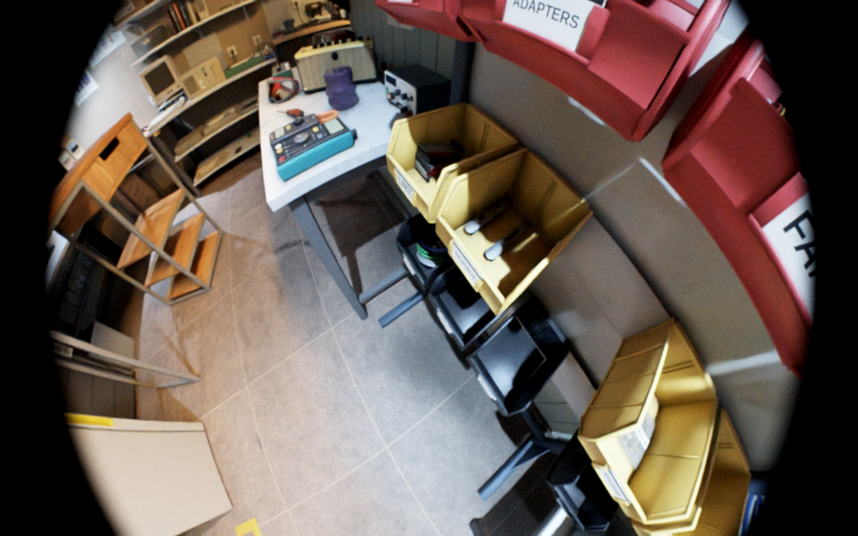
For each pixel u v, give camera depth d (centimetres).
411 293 114.3
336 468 74.1
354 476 73.5
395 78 44.5
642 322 23.5
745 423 9.8
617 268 25.0
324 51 47.1
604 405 20.2
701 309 15.5
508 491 73.5
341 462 75.6
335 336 100.8
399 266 121.1
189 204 137.6
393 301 111.6
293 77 65.9
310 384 89.2
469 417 88.5
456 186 26.3
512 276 31.5
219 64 92.4
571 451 36.7
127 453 25.3
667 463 14.8
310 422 81.5
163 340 83.2
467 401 91.8
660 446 17.6
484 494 69.5
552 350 45.5
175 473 39.9
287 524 58.7
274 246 121.8
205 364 83.7
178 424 54.2
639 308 23.4
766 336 7.9
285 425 79.0
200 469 52.3
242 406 78.8
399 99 47.8
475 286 27.5
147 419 59.7
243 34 115.0
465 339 50.1
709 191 5.1
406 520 66.8
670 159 6.5
